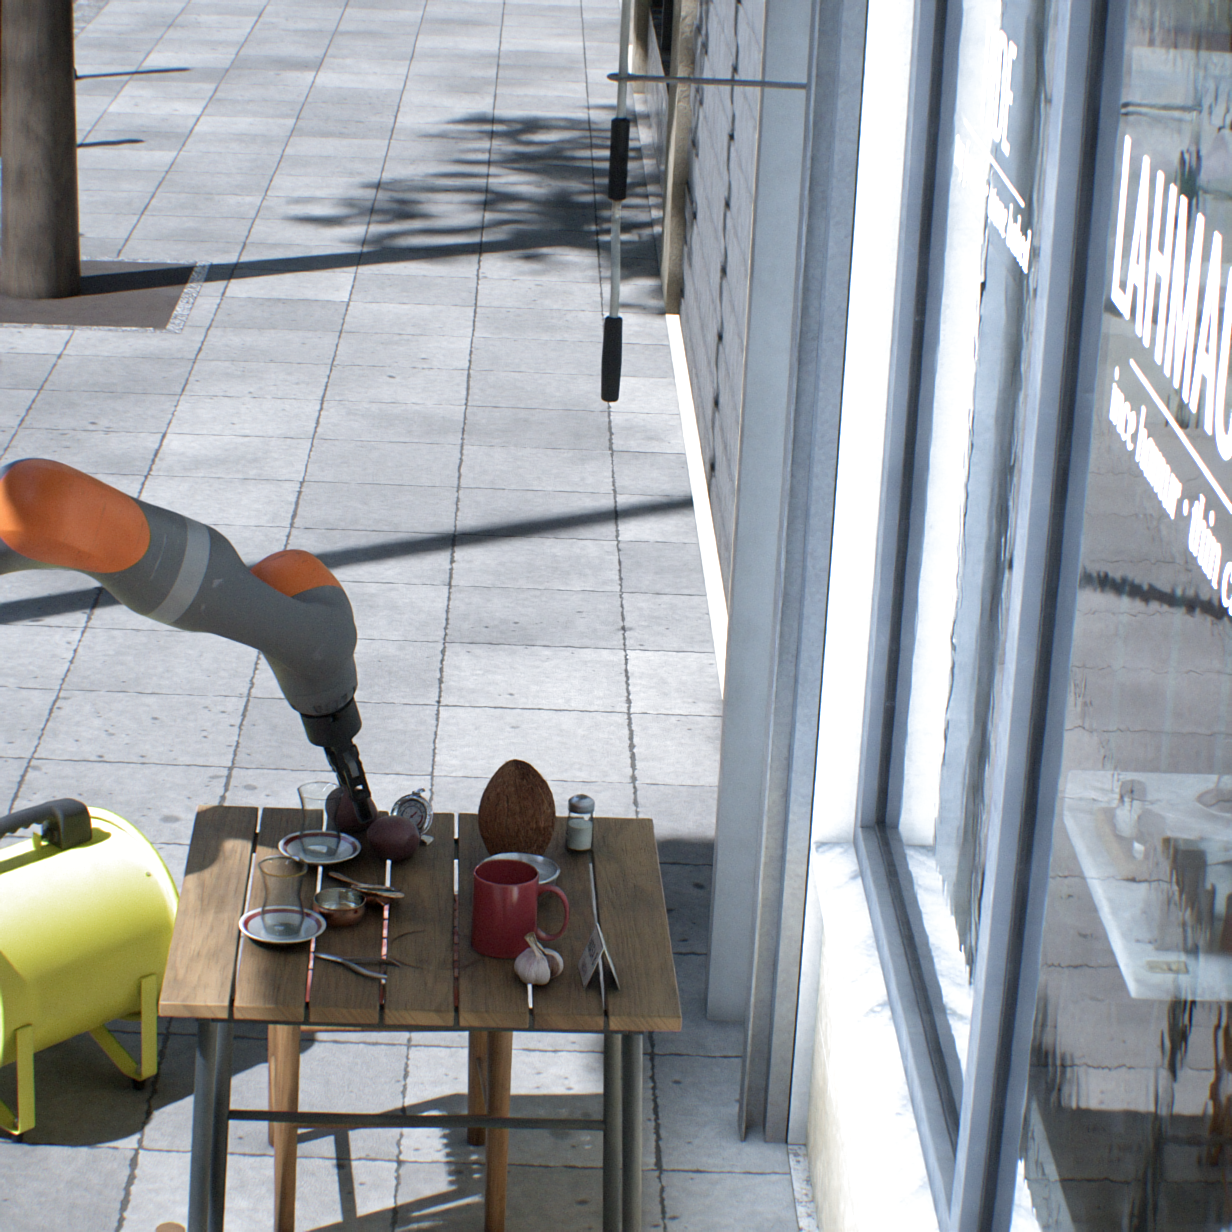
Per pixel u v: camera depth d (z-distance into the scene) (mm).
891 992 4328
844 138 4549
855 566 4749
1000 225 3815
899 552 4667
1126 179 3018
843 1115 4524
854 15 4493
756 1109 5085
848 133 4546
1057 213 3256
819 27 4550
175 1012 3824
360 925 4055
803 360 4704
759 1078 5067
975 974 3580
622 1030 3896
